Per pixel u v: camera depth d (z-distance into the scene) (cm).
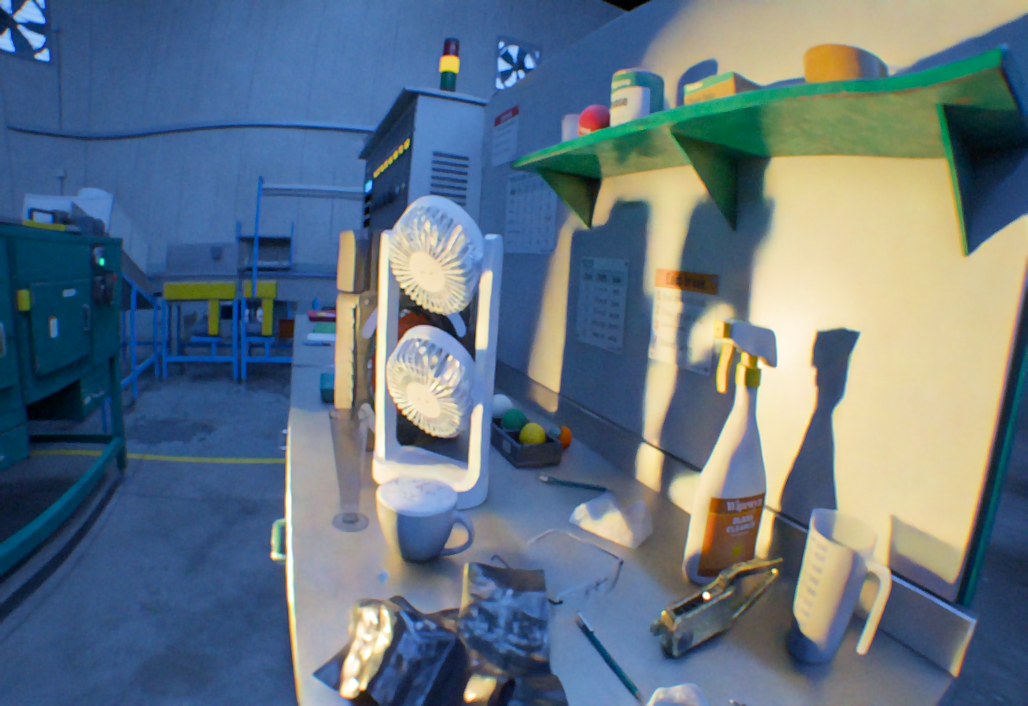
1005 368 30.4
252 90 691.7
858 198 46.9
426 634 36.6
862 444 47.2
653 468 83.6
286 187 490.4
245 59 673.3
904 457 40.9
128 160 596.9
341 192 520.6
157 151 624.8
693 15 71.2
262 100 703.7
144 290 387.8
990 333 31.5
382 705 32.0
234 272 464.2
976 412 32.5
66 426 273.0
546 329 120.5
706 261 72.9
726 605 44.5
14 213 519.6
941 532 35.1
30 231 123.3
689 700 33.4
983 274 31.9
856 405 48.4
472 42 845.6
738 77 51.7
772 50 56.8
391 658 34.3
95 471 177.8
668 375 81.2
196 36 615.1
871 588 42.7
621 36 90.5
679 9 74.2
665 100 80.0
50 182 534.8
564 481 83.1
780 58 55.7
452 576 54.9
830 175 50.7
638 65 86.2
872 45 40.5
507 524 68.4
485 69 864.8
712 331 71.7
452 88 164.5
